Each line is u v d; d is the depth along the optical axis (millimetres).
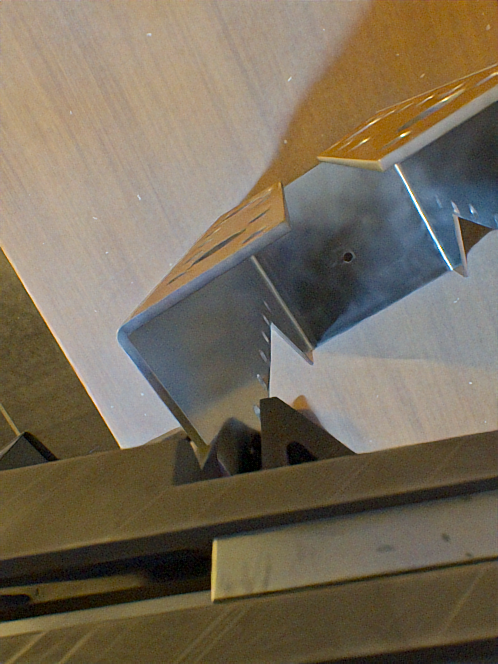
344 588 54
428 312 271
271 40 234
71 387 1271
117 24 235
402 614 51
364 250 260
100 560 68
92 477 76
